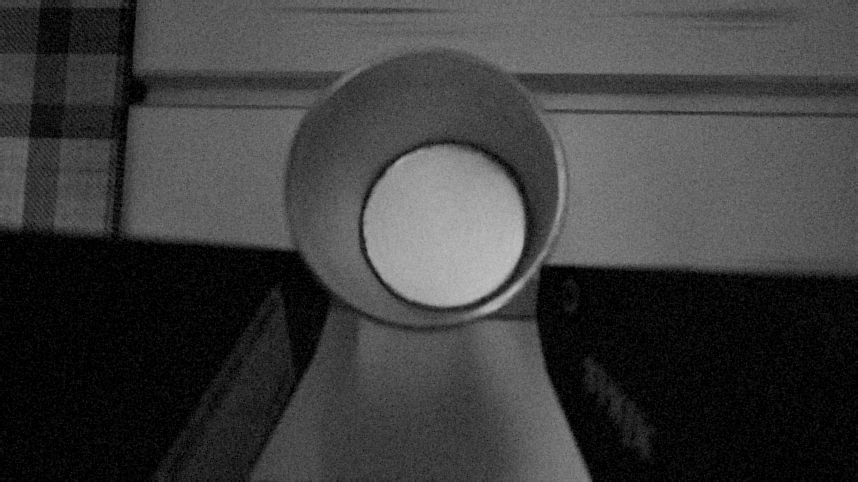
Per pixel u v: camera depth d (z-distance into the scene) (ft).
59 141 0.575
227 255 0.226
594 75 0.552
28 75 0.582
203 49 0.583
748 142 0.536
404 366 0.547
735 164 0.536
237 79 0.590
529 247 0.416
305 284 0.310
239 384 0.245
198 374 0.214
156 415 0.191
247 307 0.247
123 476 0.178
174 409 0.201
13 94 0.582
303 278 0.306
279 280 0.276
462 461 0.537
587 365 0.273
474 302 0.428
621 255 0.538
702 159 0.538
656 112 0.547
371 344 0.551
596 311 0.266
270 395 0.277
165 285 0.189
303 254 0.273
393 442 0.543
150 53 0.588
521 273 0.350
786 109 0.574
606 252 0.539
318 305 0.338
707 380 0.184
